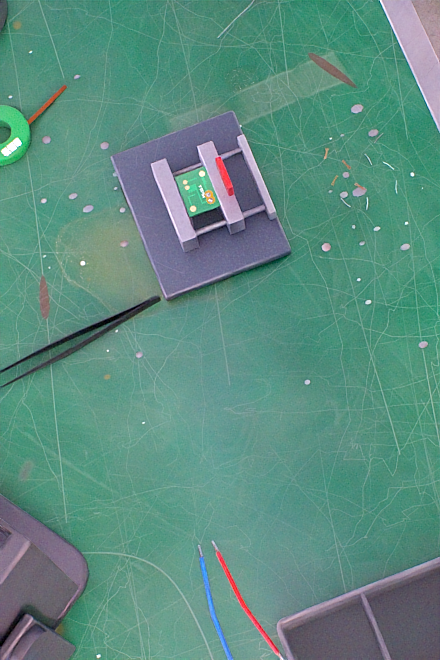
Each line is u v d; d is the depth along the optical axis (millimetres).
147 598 1082
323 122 1165
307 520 1089
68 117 1179
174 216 1119
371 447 1100
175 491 1100
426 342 1116
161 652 1072
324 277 1134
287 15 1189
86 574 1075
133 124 1174
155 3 1199
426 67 1170
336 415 1107
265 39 1185
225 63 1182
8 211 1162
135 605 1081
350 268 1134
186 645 1072
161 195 1146
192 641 1072
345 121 1164
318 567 1080
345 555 1081
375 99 1167
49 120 1179
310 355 1120
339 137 1161
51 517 1101
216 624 1072
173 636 1074
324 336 1122
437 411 1103
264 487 1097
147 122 1174
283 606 1075
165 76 1183
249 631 1072
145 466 1106
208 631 1074
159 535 1093
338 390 1112
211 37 1189
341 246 1139
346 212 1146
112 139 1172
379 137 1159
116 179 1163
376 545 1082
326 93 1171
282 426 1107
